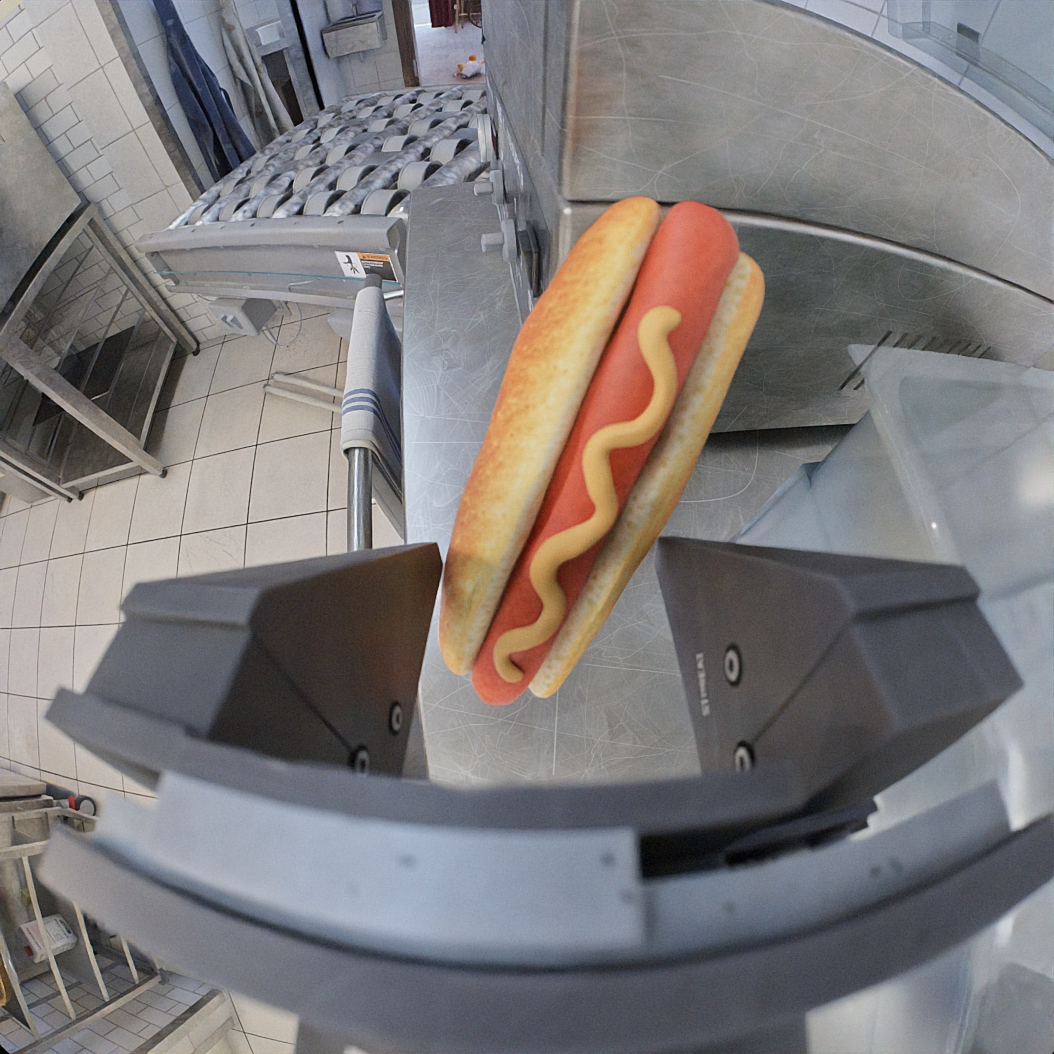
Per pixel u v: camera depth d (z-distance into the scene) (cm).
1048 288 15.0
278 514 128.5
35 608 113.0
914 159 10.3
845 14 29.4
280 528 126.9
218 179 104.2
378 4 167.1
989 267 14.9
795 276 17.7
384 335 51.6
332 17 167.3
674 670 28.4
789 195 13.3
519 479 10.5
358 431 41.7
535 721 27.3
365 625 7.8
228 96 88.1
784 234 15.3
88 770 93.7
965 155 9.1
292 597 5.3
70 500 129.6
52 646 108.3
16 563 119.4
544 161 14.7
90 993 40.6
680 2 6.6
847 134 10.1
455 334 38.4
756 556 7.0
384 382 48.6
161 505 129.6
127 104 57.3
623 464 10.0
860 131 9.8
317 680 5.8
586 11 7.1
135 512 128.6
